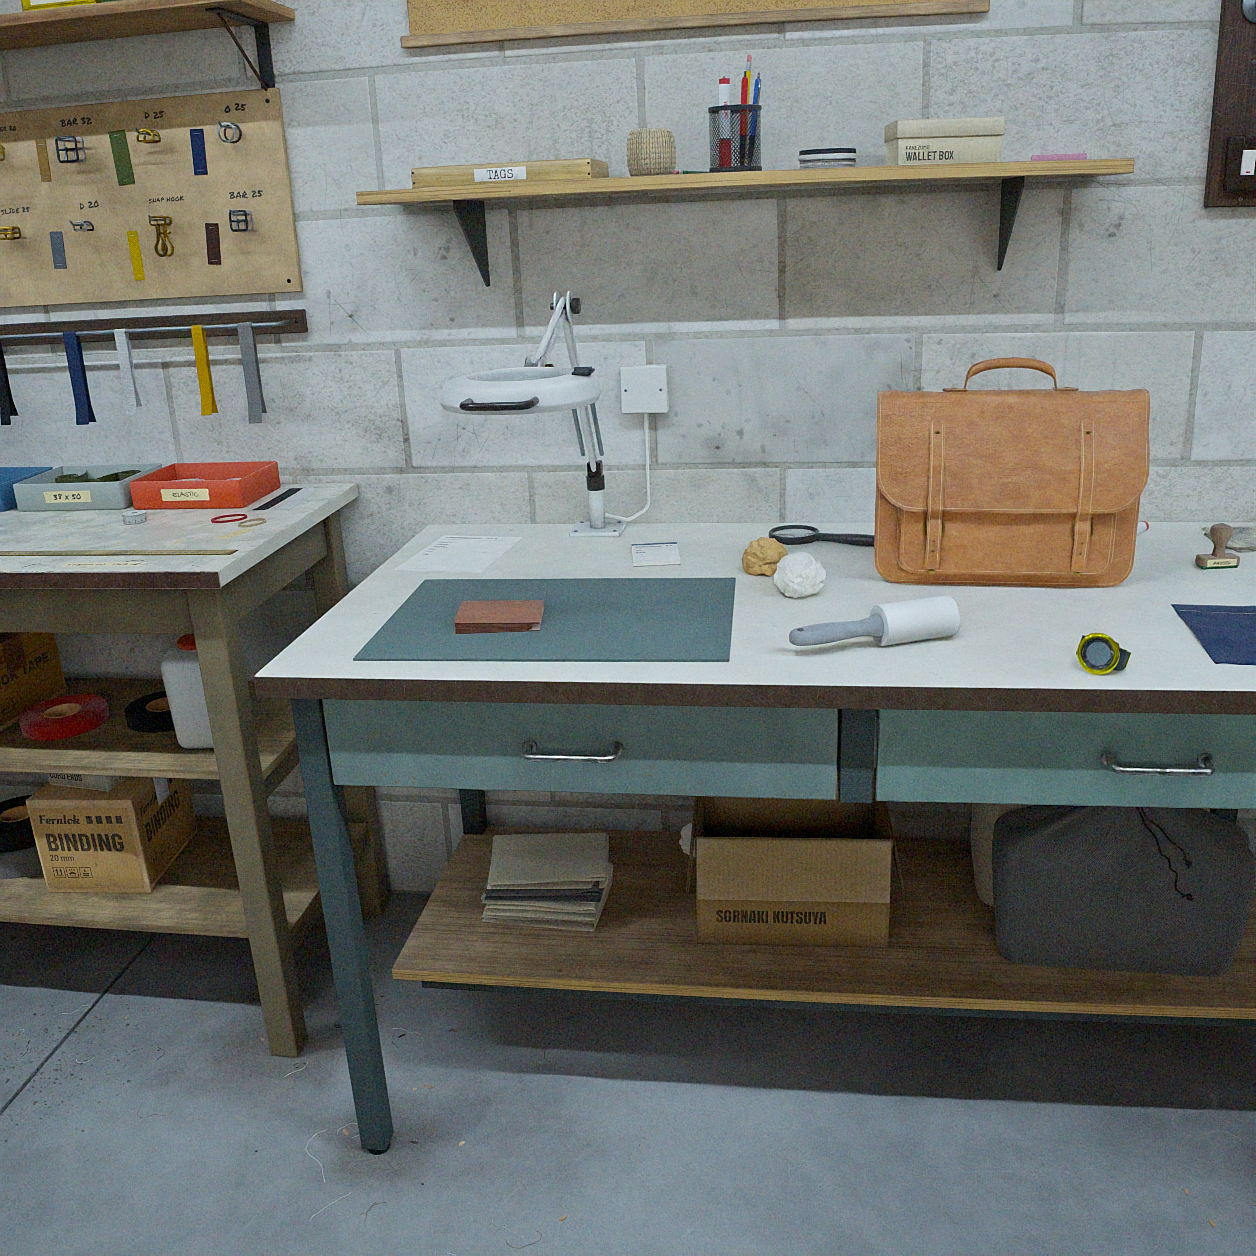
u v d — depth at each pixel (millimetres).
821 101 1818
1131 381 1893
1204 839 1694
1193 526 1924
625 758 1451
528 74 1866
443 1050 1969
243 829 1815
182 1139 1787
